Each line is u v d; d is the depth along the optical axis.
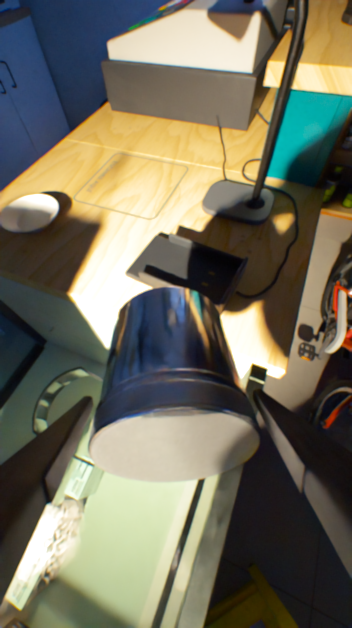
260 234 0.448
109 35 1.468
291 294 0.382
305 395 1.195
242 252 0.429
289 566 0.904
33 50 1.604
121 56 0.604
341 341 1.058
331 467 0.087
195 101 0.609
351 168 1.518
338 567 0.898
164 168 0.563
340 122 0.414
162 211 0.490
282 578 0.890
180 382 0.115
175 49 0.555
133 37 0.566
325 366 1.260
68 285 0.409
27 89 1.646
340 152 1.274
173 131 0.643
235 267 0.395
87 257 0.438
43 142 1.870
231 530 0.961
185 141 0.617
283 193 0.498
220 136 0.613
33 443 0.104
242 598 0.775
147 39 0.560
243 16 0.478
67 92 1.830
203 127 0.647
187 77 0.577
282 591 0.875
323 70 0.361
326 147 0.448
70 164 0.587
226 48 0.522
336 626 0.829
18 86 1.591
